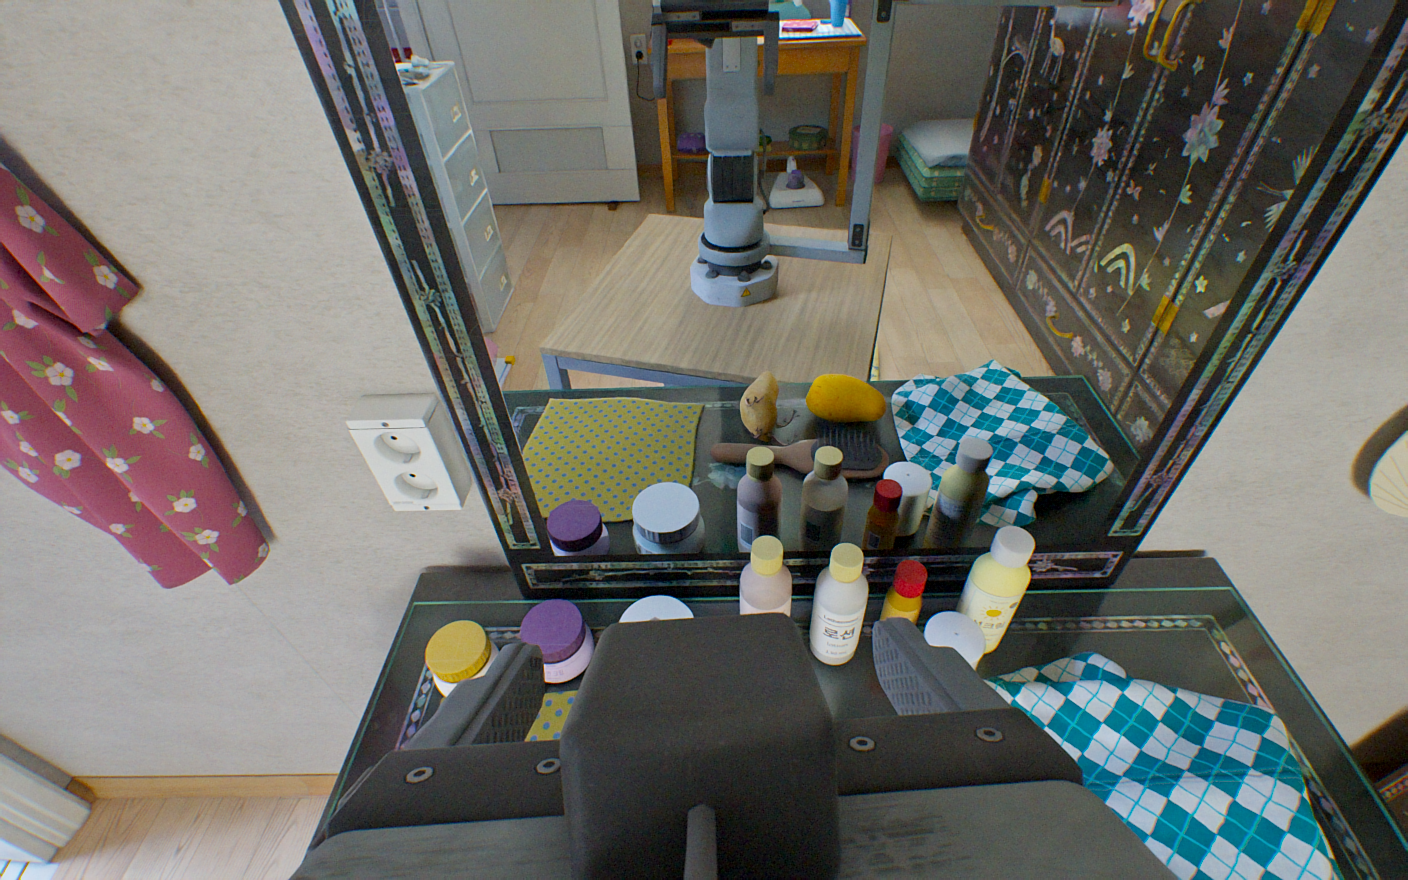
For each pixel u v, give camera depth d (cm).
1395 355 56.1
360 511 70.4
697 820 6.9
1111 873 7.3
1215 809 50.8
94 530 72.8
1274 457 64.4
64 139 44.5
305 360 56.9
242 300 52.9
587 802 7.1
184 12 39.5
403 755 10.9
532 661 18.3
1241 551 74.5
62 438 56.0
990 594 58.1
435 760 10.6
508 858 8.1
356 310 53.5
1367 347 55.5
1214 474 66.0
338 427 62.2
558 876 7.8
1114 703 58.0
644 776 7.1
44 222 45.1
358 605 82.7
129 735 109.5
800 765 7.2
